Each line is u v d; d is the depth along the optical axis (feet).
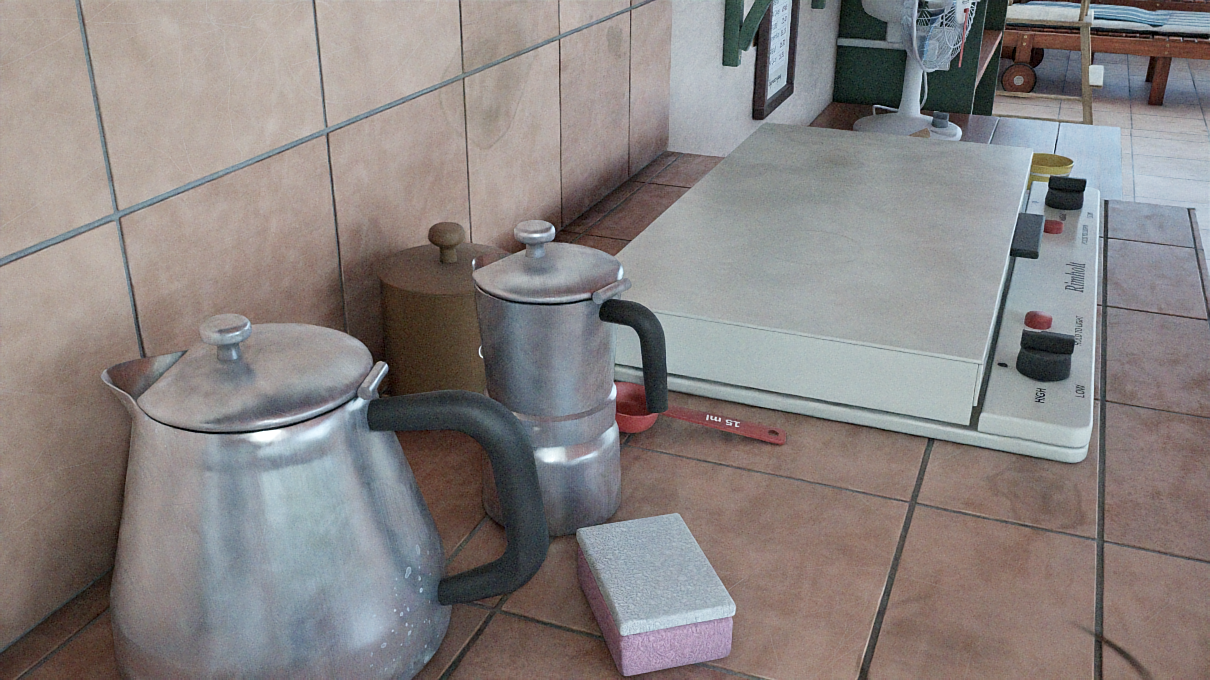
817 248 3.244
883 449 2.653
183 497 1.732
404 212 3.009
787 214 3.516
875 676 1.957
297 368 1.811
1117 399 2.885
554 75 3.751
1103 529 2.367
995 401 2.672
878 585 2.186
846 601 2.141
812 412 2.780
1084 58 15.214
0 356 1.890
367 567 1.822
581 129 4.037
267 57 2.398
